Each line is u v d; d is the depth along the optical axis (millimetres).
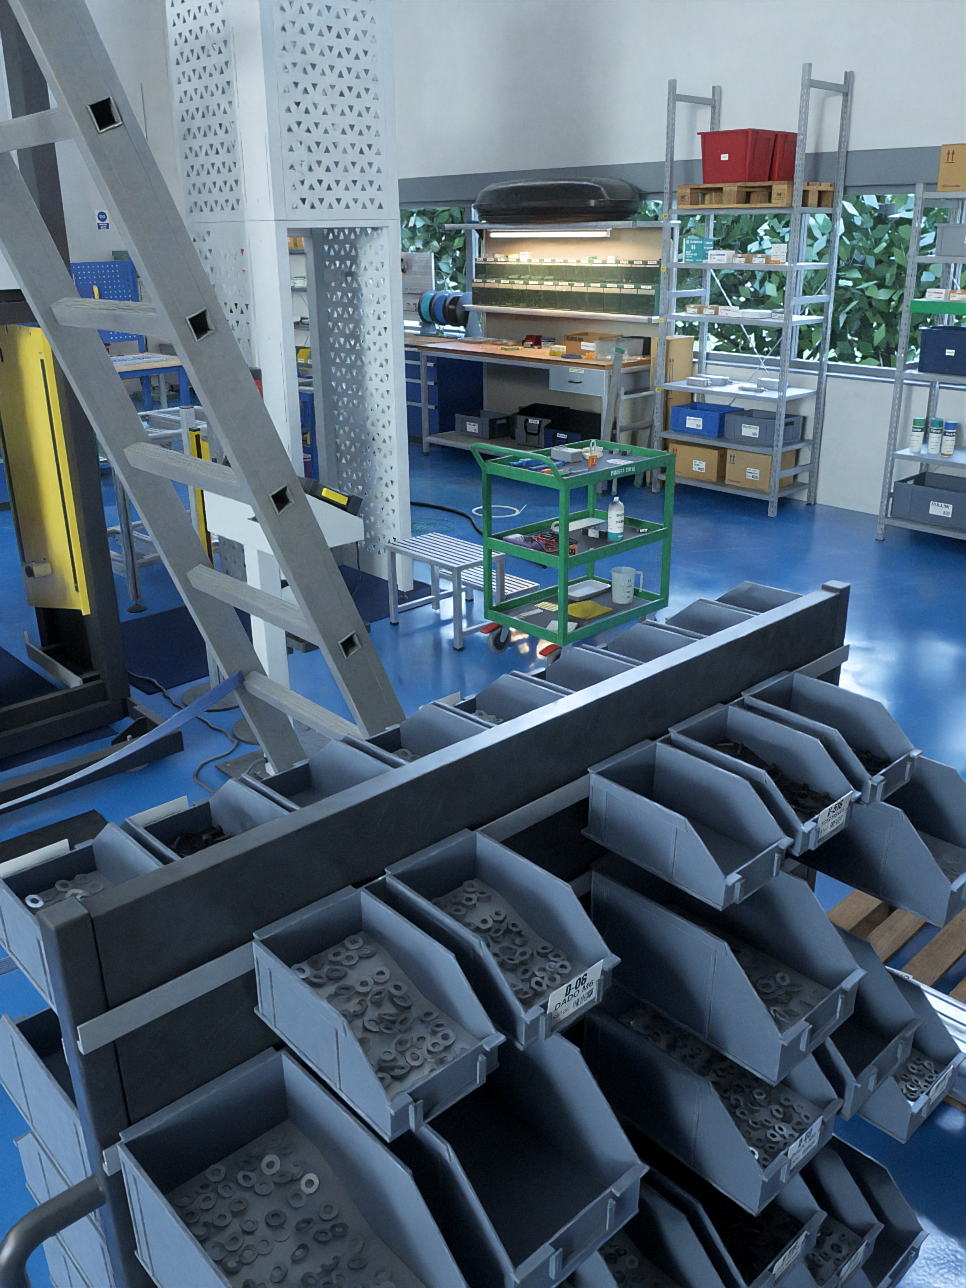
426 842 926
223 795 971
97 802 3532
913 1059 1409
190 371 1254
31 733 3779
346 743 1038
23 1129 2228
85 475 3679
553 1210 851
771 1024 964
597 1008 1136
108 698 3981
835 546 6237
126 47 11460
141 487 1693
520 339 8686
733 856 1037
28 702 3799
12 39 3195
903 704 4175
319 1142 842
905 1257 1467
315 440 6475
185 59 4399
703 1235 1103
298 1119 862
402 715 1595
